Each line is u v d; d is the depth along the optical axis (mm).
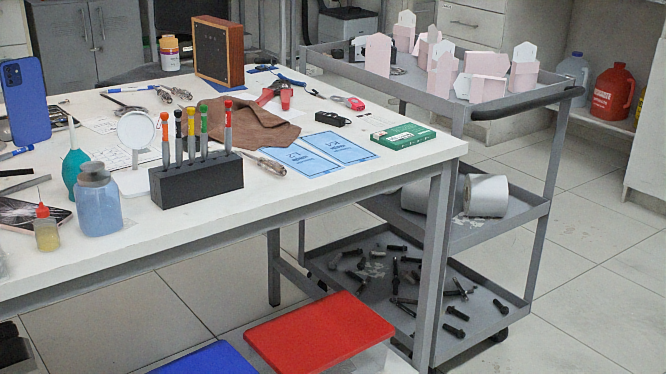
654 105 2666
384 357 1625
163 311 2102
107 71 3581
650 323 2121
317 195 1124
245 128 1345
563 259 2463
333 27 4502
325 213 2741
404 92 1538
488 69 1733
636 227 2708
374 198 1830
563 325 2098
